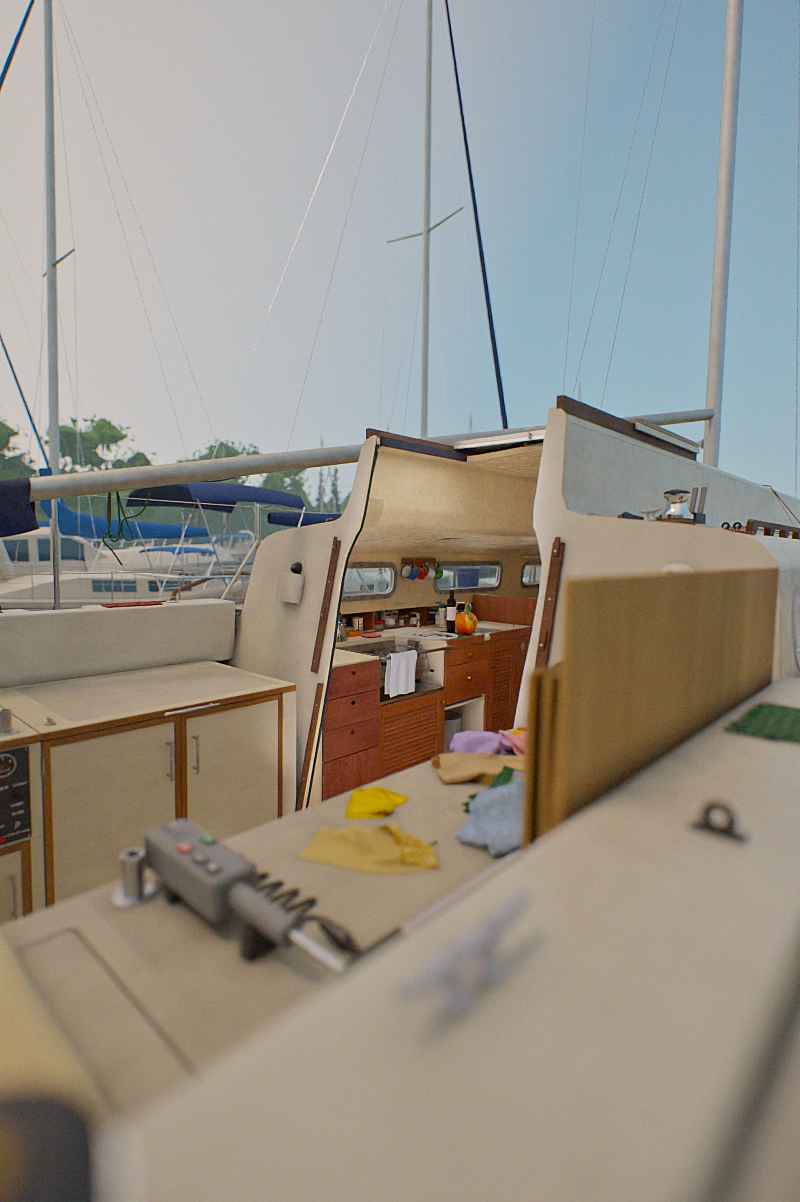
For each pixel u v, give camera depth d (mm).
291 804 2680
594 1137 317
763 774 844
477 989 423
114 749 2089
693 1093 344
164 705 2257
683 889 553
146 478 2661
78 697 2349
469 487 3478
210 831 2388
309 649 2863
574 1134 319
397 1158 305
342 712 2927
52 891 1968
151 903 1017
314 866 1143
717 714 1183
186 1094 338
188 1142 311
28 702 2264
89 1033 746
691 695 1054
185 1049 725
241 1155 305
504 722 4143
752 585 1321
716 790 784
